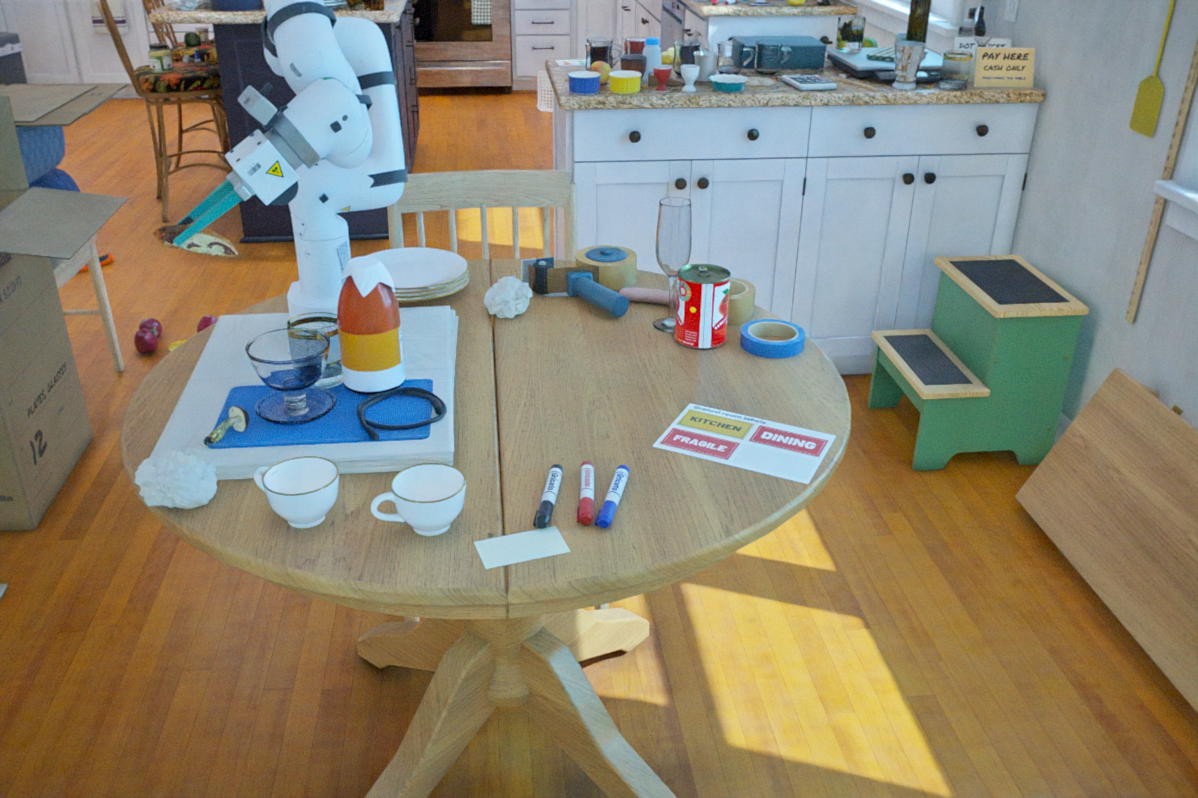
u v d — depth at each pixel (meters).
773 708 2.071
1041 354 2.748
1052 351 2.747
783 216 3.046
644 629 2.211
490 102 6.991
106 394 3.230
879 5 3.985
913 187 3.048
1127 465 2.395
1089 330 2.783
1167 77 2.425
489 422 1.502
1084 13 2.745
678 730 2.017
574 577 1.184
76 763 1.932
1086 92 2.751
